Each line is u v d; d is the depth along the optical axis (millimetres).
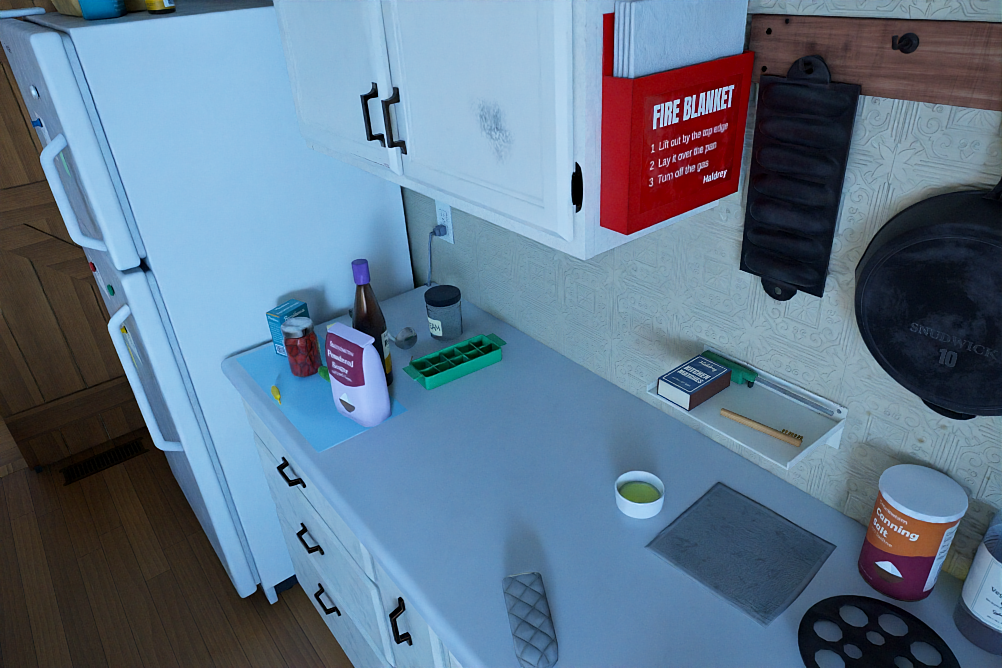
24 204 2425
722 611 987
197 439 1765
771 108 941
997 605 866
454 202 1183
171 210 1520
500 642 966
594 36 822
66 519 2551
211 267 1622
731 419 1095
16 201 2407
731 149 988
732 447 1284
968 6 757
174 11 1496
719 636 952
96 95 1355
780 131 936
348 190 1767
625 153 866
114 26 1332
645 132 862
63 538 2467
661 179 915
